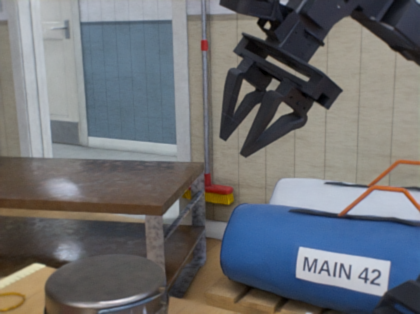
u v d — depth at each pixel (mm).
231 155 2631
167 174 2212
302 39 598
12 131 3271
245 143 606
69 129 5007
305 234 1788
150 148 4633
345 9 591
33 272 915
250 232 1854
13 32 3092
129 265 685
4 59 3181
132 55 4532
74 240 2319
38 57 3192
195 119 2681
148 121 4594
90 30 4675
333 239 1737
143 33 4440
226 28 2509
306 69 585
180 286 2193
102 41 4641
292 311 1797
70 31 4774
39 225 2503
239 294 1925
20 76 3136
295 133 2460
